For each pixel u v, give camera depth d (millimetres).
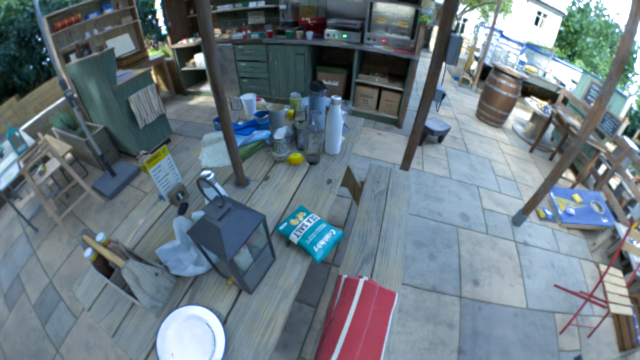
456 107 3297
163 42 6507
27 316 795
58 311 927
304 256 655
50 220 1473
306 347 1052
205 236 431
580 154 1983
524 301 1134
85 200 1699
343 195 1840
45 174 1128
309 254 635
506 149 2485
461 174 2072
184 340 455
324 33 2244
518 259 1375
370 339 709
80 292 485
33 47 2388
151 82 1859
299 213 726
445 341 1037
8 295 821
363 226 1096
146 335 448
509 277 1279
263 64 2618
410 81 2196
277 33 2522
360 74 2596
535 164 2295
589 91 1829
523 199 1838
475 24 11161
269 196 820
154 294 484
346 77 2589
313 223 685
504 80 2417
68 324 892
